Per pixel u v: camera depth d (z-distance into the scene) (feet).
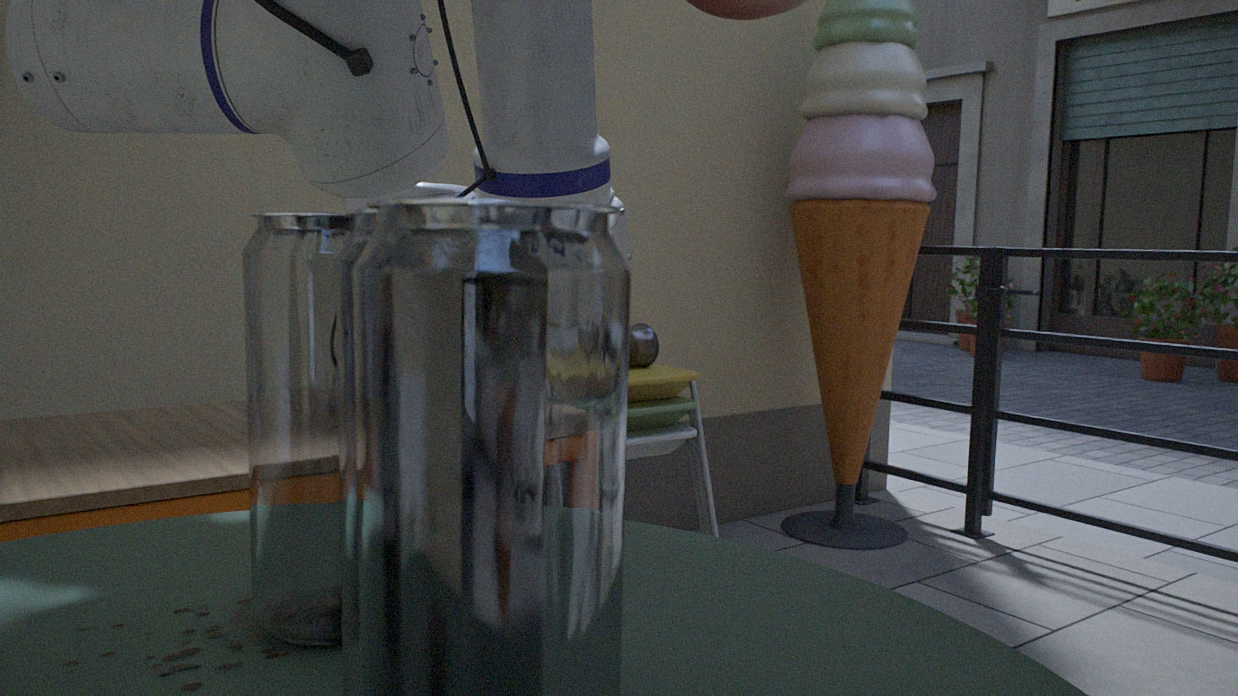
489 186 3.462
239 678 1.155
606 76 8.784
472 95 8.013
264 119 1.889
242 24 1.781
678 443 7.683
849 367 9.514
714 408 9.998
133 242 6.618
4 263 6.188
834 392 9.670
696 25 9.343
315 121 1.856
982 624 7.596
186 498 2.800
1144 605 8.074
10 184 6.164
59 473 2.827
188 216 6.809
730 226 9.872
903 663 1.232
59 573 1.499
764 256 10.203
